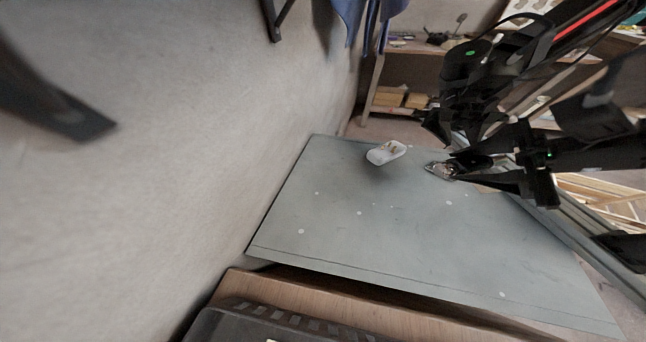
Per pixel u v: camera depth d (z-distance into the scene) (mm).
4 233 82
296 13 280
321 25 395
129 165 120
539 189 188
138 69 112
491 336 215
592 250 284
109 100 103
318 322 211
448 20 1185
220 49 165
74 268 107
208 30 149
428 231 331
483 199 379
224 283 252
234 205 250
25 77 59
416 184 406
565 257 300
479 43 262
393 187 401
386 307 234
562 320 245
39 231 91
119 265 130
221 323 220
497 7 1086
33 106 75
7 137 76
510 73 227
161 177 143
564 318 246
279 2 232
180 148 152
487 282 276
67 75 87
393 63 1508
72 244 104
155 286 163
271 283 252
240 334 213
